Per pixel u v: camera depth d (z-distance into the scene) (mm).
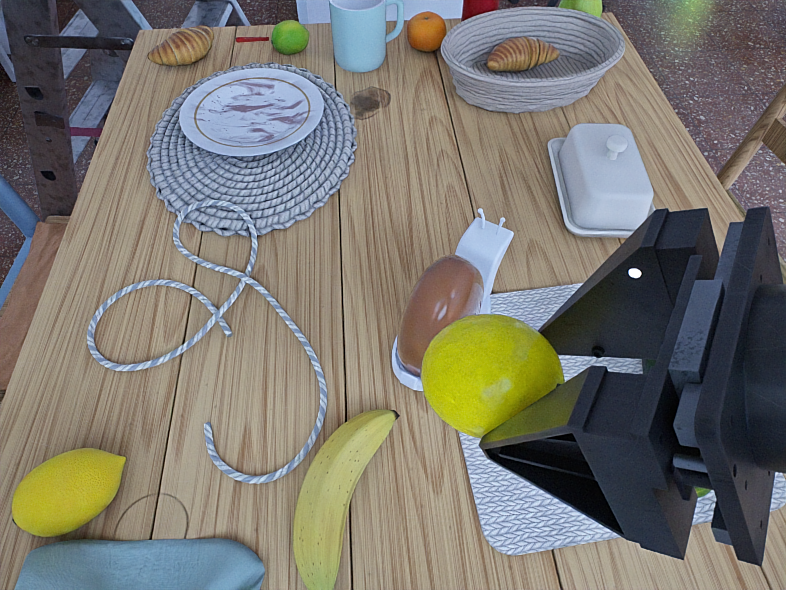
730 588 420
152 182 677
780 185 1777
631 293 232
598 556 433
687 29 2354
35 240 983
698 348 163
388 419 475
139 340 549
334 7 763
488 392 243
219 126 730
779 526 446
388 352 542
